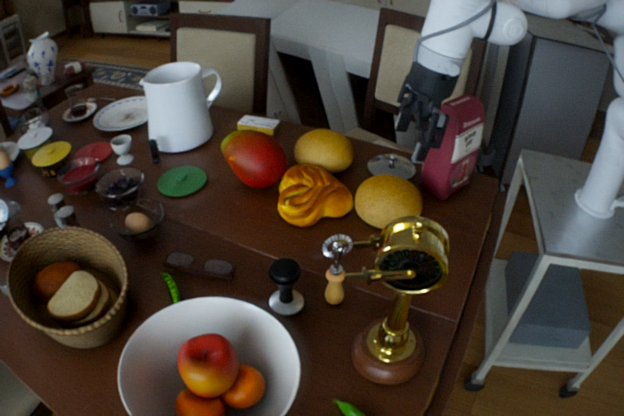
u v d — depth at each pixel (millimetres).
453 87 641
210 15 1336
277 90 2174
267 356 562
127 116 1152
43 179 934
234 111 1166
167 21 4076
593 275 1710
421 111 671
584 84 1679
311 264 746
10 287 579
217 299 573
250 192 894
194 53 1423
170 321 561
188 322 573
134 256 751
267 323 557
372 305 680
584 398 1256
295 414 537
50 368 559
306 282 716
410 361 560
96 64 3640
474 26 563
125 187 839
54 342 597
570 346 1180
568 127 1833
